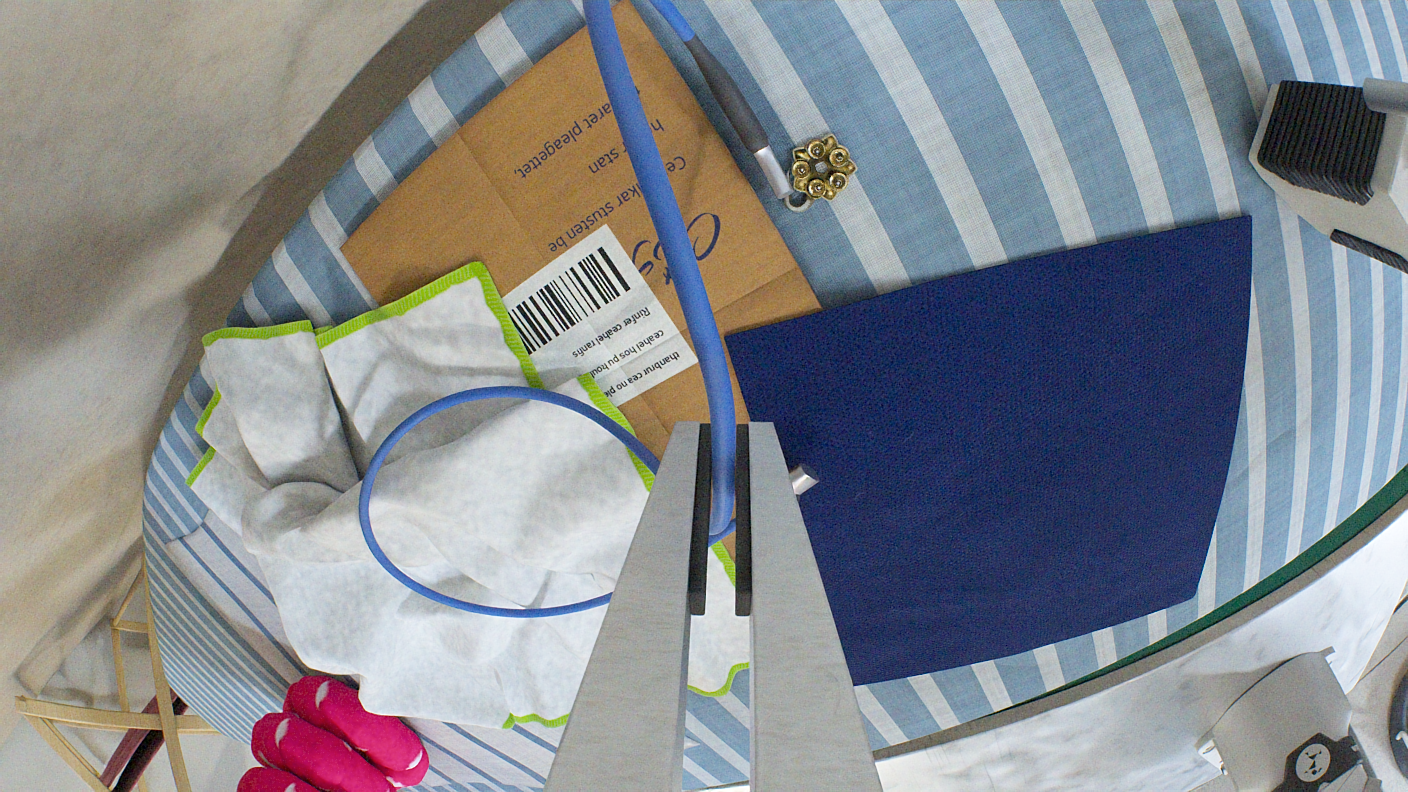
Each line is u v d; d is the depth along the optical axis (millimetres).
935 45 127
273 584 201
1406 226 67
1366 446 159
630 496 180
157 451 231
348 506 170
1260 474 173
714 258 156
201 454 224
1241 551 191
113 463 277
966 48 126
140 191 116
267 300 179
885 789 408
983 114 133
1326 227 114
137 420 267
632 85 63
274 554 179
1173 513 182
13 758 347
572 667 248
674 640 60
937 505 188
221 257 208
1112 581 201
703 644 224
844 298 162
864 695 245
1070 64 123
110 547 444
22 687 343
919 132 138
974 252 151
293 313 181
